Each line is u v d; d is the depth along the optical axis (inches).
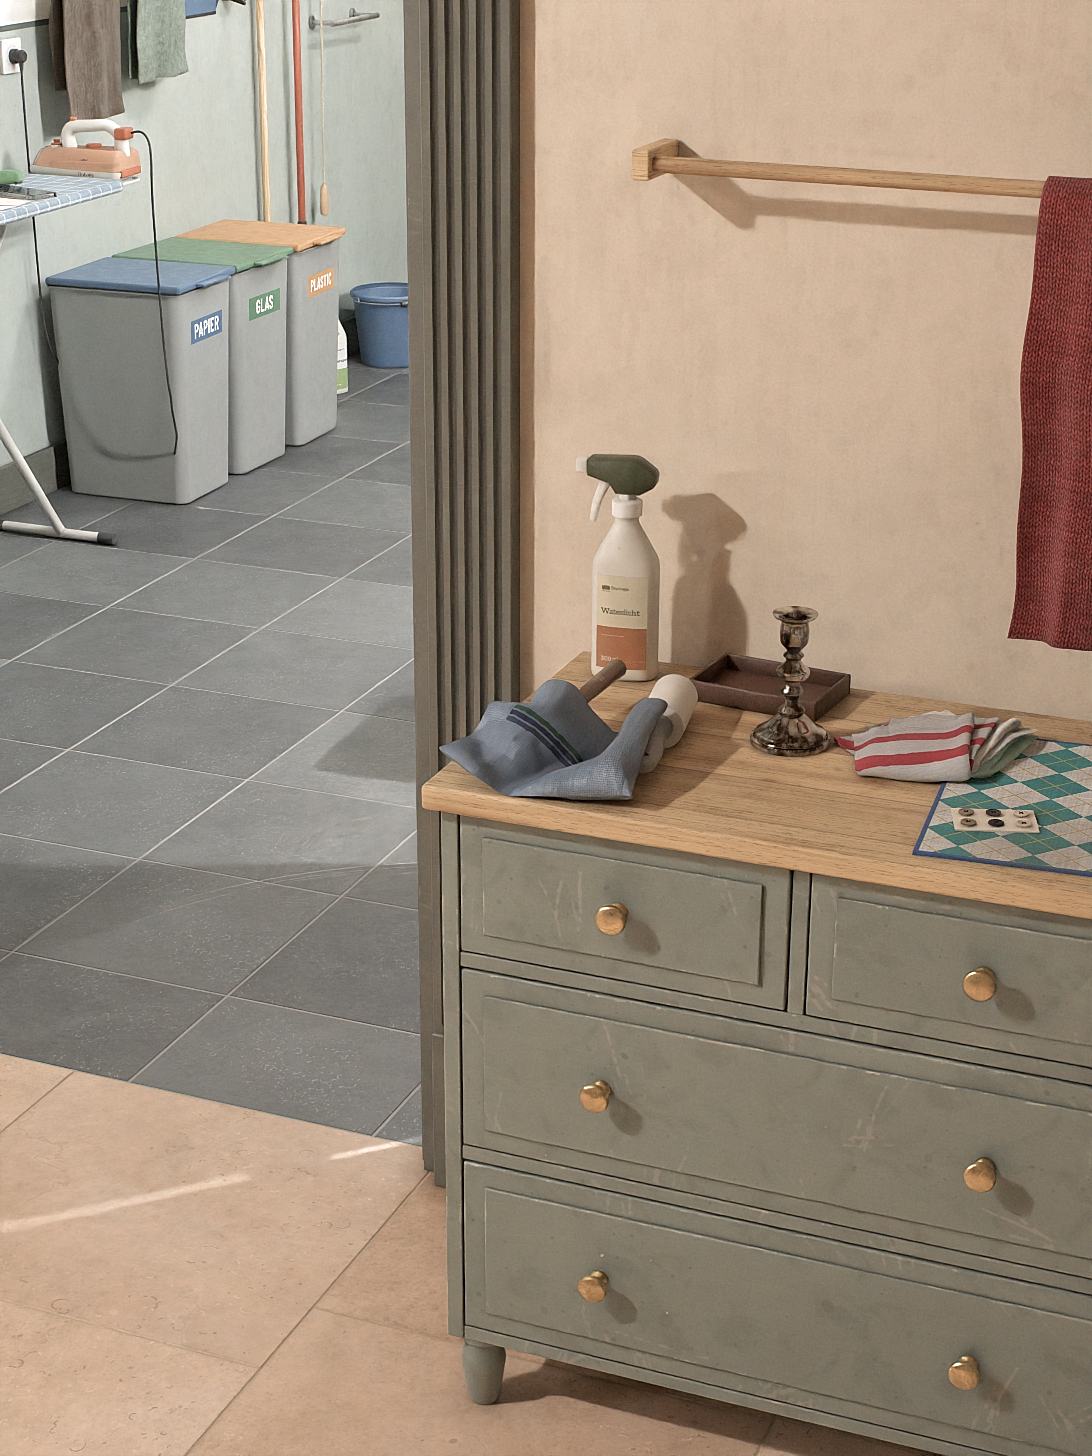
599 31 108.92
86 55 248.32
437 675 122.15
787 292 109.70
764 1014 101.23
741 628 116.09
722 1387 108.55
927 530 110.96
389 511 253.05
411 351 117.78
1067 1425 102.06
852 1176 101.96
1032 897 94.05
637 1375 110.04
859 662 114.38
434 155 113.00
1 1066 144.71
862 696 112.91
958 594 111.42
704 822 99.36
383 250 326.43
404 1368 117.48
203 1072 144.18
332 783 185.30
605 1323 109.43
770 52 106.34
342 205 313.59
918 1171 100.68
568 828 100.87
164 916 163.75
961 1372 101.80
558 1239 108.85
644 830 99.55
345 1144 136.69
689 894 100.39
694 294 111.39
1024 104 102.99
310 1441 112.27
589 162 111.17
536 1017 105.29
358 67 312.22
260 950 159.10
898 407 109.54
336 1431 112.96
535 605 119.85
